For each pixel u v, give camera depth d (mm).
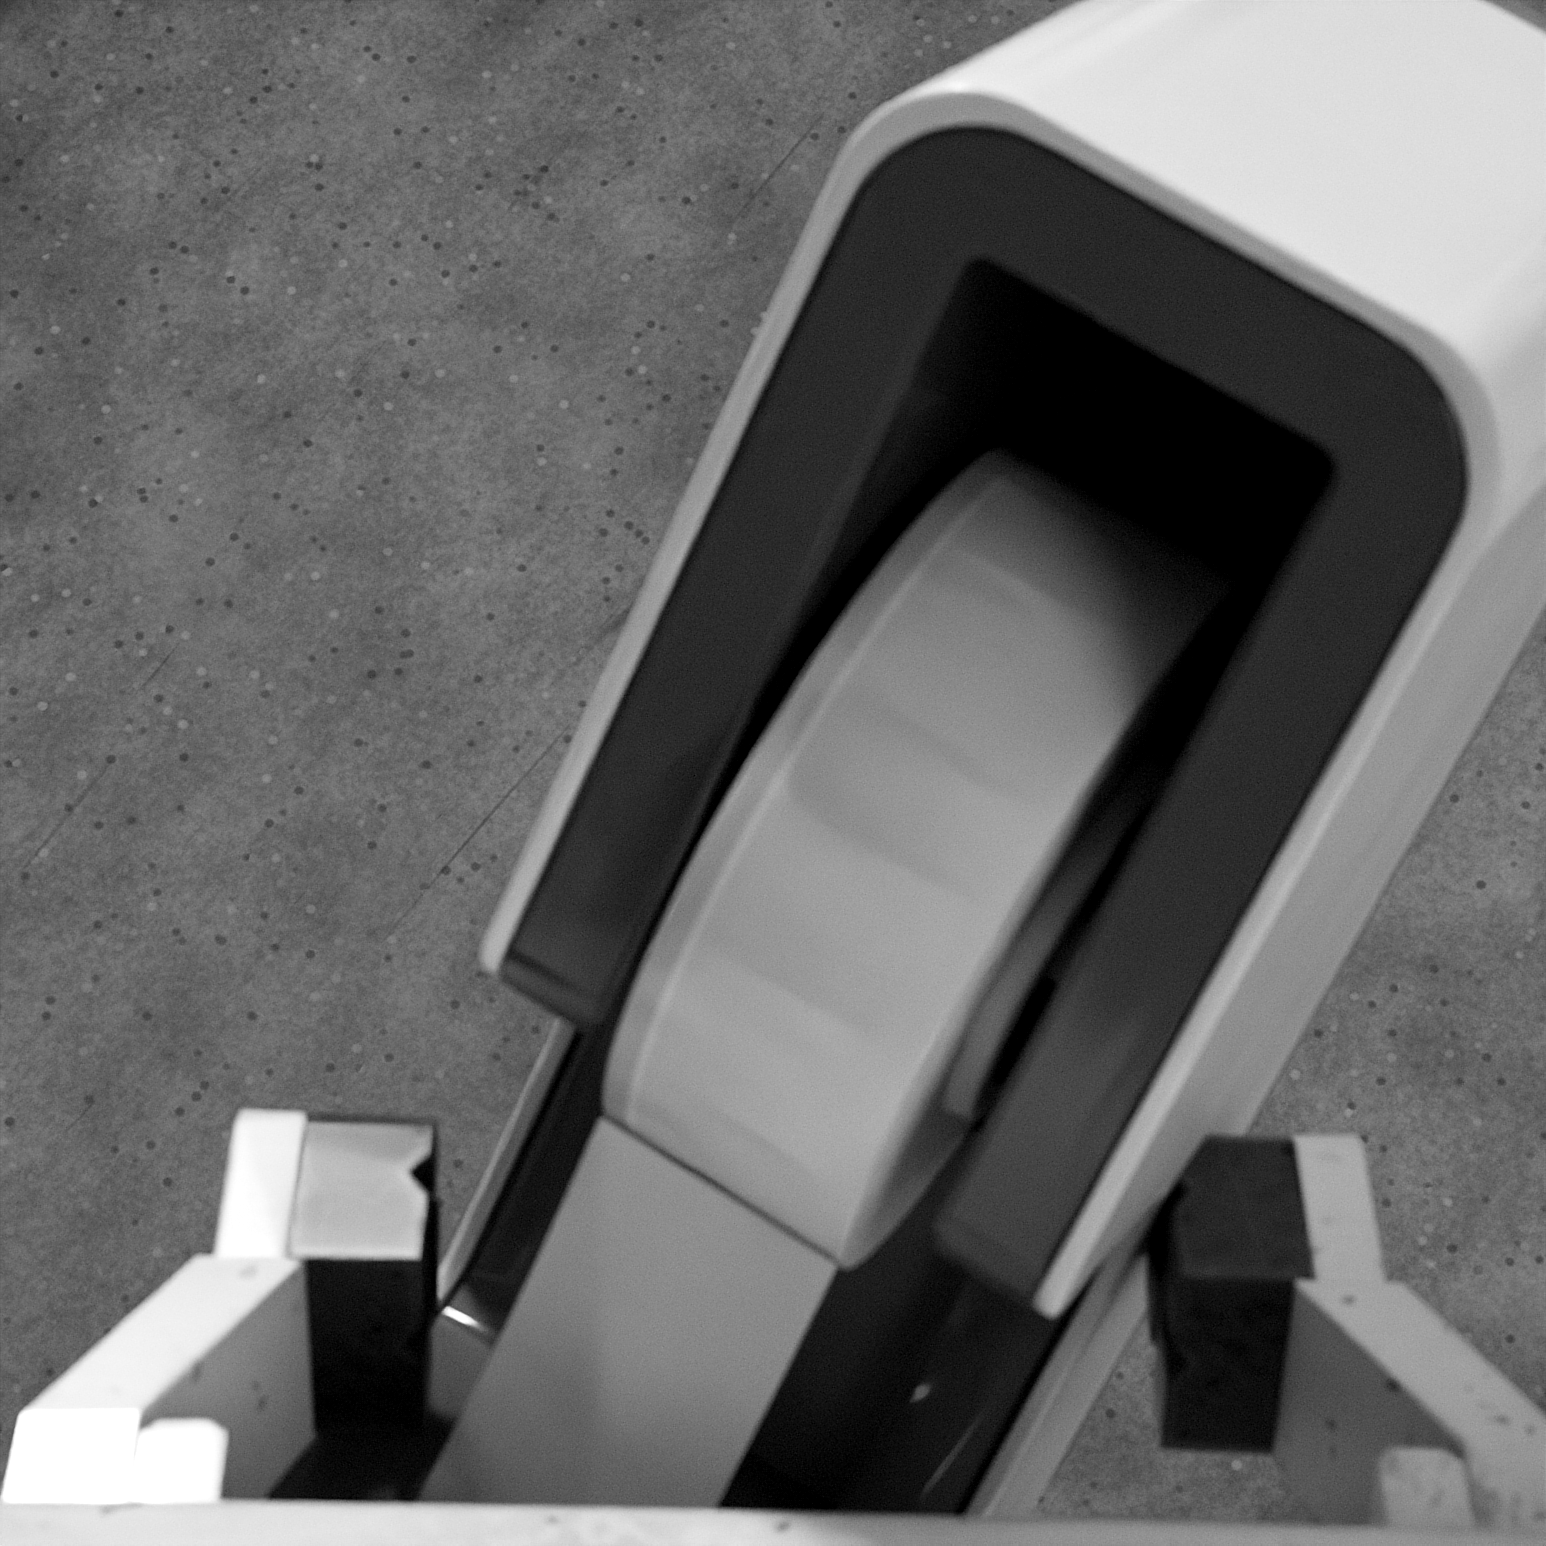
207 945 1696
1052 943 282
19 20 1872
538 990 289
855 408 268
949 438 287
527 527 1776
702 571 275
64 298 1816
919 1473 328
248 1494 308
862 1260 328
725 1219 292
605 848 284
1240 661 264
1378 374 254
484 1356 334
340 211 1836
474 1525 273
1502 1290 1650
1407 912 1714
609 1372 301
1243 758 265
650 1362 299
